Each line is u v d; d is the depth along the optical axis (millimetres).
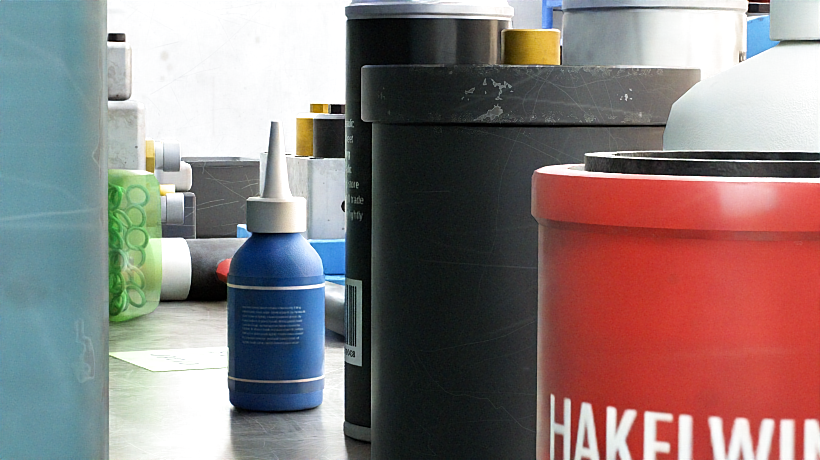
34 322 114
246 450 774
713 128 408
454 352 534
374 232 561
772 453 203
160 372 985
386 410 554
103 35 116
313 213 1420
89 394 116
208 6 4461
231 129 4494
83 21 114
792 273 202
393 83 540
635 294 208
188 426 828
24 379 114
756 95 404
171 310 1260
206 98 4473
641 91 530
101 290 116
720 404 204
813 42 417
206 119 4476
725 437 204
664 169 211
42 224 114
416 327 542
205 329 1161
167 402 891
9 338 114
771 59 417
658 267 206
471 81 525
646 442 207
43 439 115
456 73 526
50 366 114
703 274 204
